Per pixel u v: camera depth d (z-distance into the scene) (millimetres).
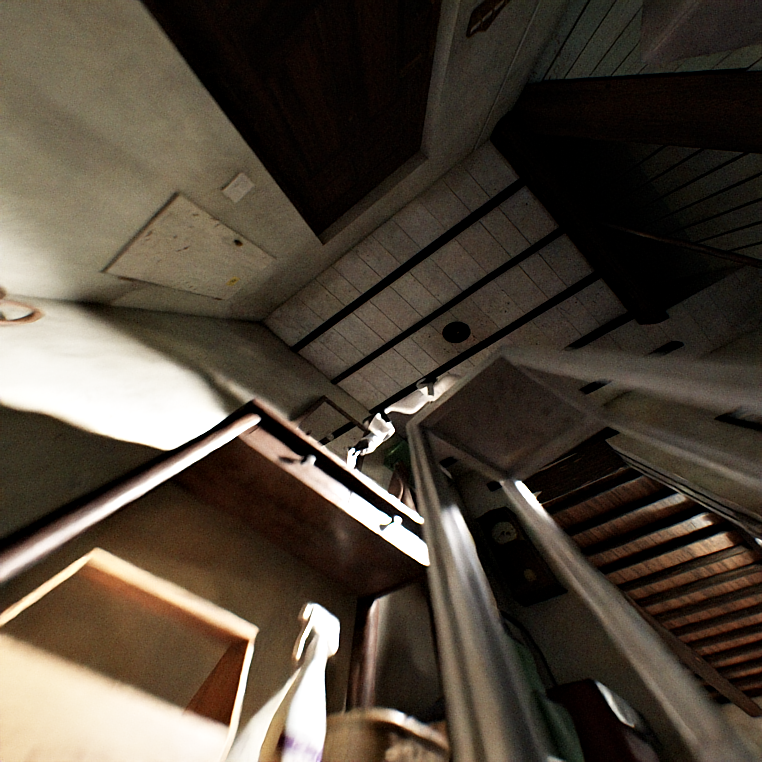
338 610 719
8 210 602
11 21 406
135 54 510
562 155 2294
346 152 1167
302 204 1301
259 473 617
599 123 1322
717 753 236
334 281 2092
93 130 569
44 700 221
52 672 233
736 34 353
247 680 488
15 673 222
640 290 1879
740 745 234
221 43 616
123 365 858
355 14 726
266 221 1155
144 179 715
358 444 1135
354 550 692
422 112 1230
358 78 897
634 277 1851
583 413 645
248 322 2024
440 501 335
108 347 872
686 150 1702
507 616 1176
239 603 573
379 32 805
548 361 394
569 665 1100
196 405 947
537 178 1715
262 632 561
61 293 868
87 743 218
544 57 1270
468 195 1857
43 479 507
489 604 217
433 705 550
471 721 151
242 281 1460
